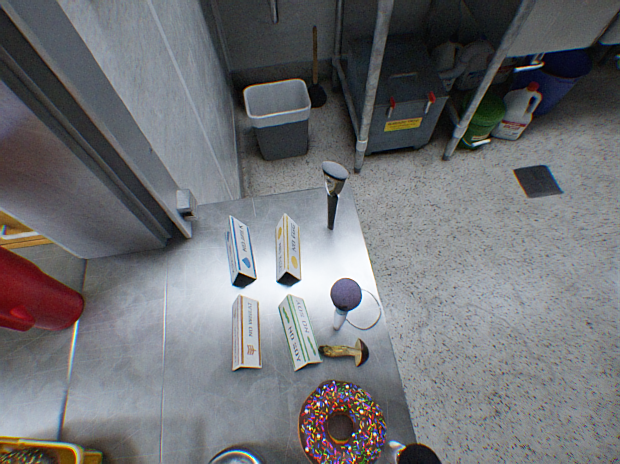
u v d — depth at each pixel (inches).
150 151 16.91
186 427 17.04
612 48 77.01
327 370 18.13
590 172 67.13
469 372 51.10
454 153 69.74
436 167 68.22
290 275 20.56
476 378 50.71
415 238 61.22
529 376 50.73
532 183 66.23
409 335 53.64
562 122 73.08
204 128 38.81
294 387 17.79
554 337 53.19
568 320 54.33
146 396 17.69
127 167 17.02
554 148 69.95
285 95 63.56
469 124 64.72
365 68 61.02
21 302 15.38
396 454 14.17
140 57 22.25
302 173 68.03
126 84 19.44
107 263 21.08
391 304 55.90
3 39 10.15
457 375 50.94
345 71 77.68
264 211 22.60
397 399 17.46
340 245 21.41
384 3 38.40
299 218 22.32
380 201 64.83
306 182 67.04
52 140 12.62
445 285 57.21
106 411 17.41
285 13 64.22
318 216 22.37
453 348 52.67
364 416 15.58
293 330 17.75
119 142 13.85
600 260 58.82
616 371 50.87
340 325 17.46
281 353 18.55
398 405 17.34
